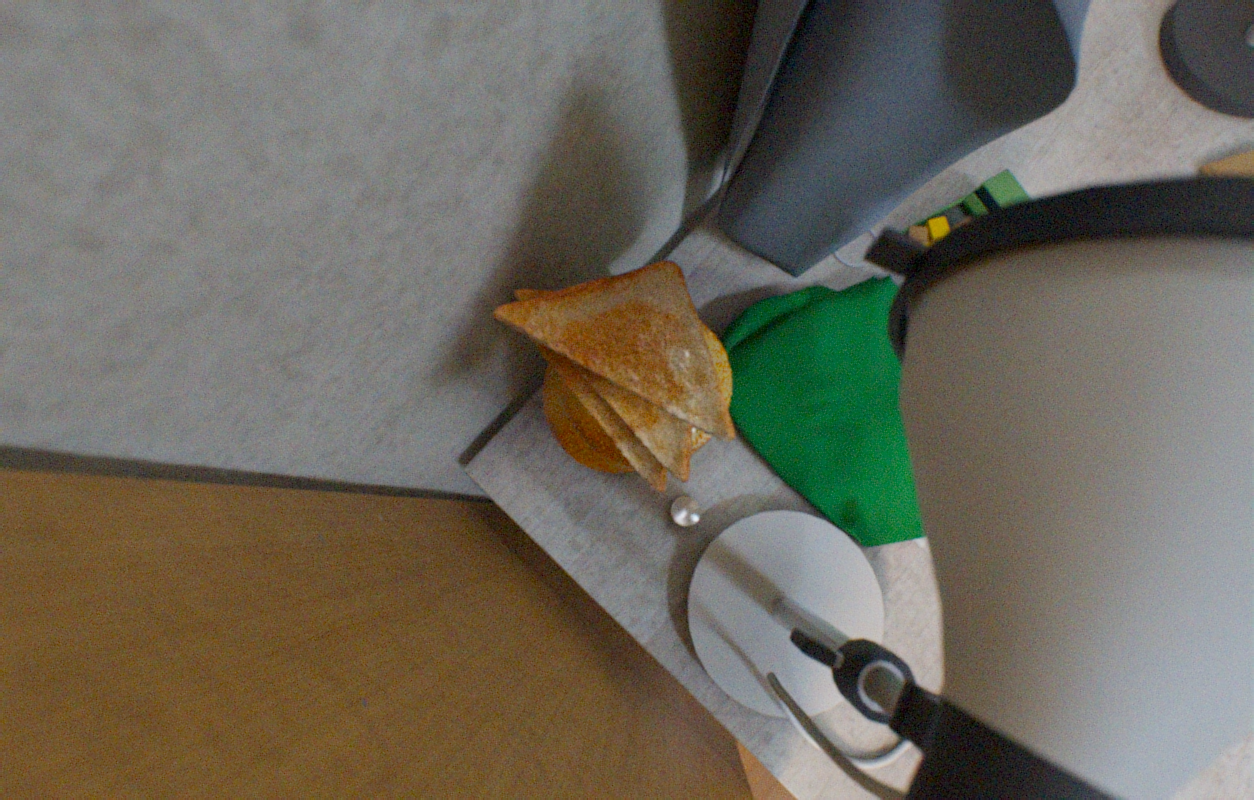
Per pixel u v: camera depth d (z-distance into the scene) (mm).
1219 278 105
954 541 145
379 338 267
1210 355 104
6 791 99
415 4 168
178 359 189
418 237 240
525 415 453
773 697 395
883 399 442
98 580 148
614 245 409
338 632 208
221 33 136
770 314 453
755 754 402
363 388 286
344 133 180
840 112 278
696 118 370
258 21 140
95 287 153
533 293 317
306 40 152
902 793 178
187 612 162
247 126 155
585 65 248
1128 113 501
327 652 194
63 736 112
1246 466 102
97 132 130
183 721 134
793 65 284
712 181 477
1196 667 111
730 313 468
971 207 460
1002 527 131
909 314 186
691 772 376
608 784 272
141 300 166
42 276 142
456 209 247
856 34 239
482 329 341
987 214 140
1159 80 507
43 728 111
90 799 107
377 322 258
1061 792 119
